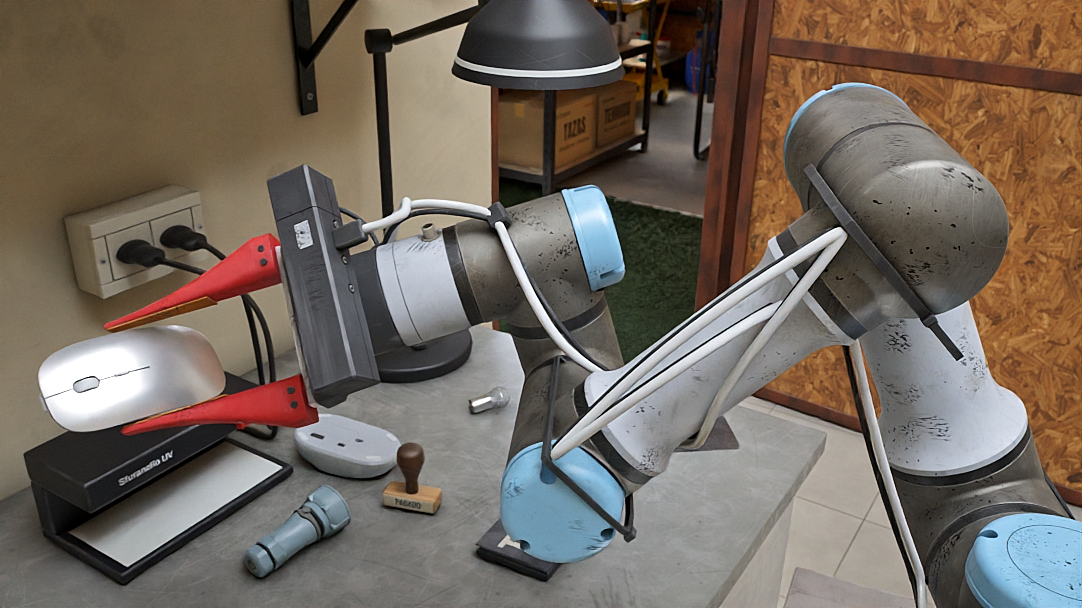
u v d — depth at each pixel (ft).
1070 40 6.022
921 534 1.888
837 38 6.887
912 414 1.841
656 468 1.592
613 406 1.454
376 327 1.819
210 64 3.155
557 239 1.796
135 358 1.910
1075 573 1.558
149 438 2.669
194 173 3.206
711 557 2.694
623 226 12.117
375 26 3.767
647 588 2.575
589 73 2.189
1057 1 5.994
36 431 2.941
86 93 2.812
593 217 1.800
